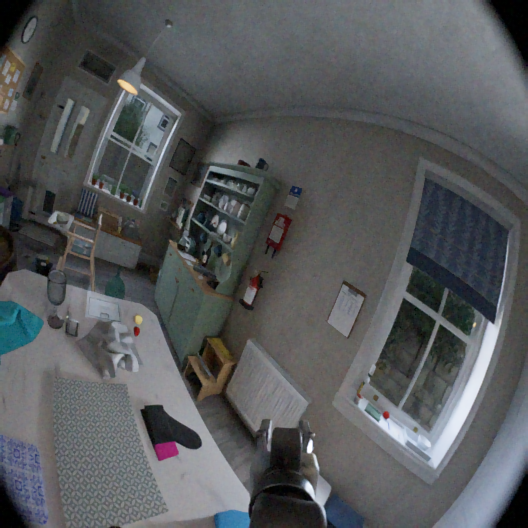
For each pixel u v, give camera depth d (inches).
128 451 12.59
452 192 39.12
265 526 2.01
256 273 77.38
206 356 81.12
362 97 53.35
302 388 59.75
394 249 49.16
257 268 82.29
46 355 11.75
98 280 83.73
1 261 9.94
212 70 81.55
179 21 50.07
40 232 63.00
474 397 22.74
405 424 42.59
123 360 21.70
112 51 63.35
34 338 11.14
